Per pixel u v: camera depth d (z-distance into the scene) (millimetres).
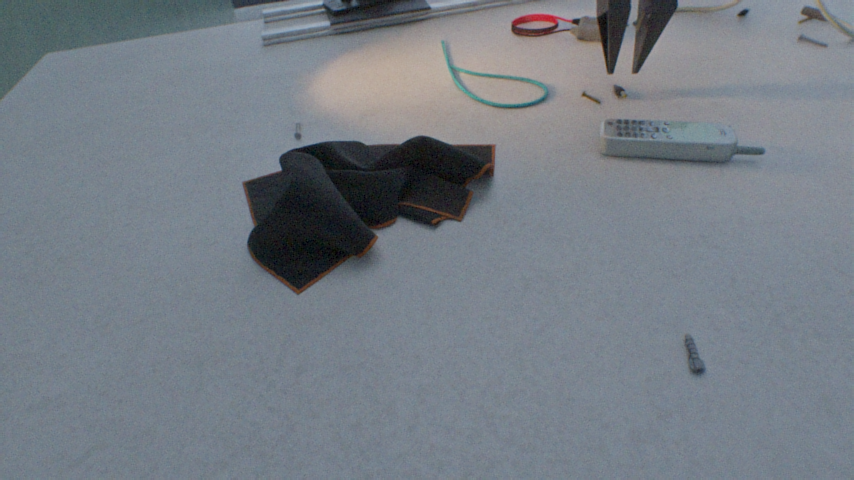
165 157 630
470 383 348
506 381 347
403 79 747
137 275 464
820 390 322
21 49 1219
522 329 379
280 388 358
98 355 396
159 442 335
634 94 647
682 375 339
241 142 642
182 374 375
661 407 323
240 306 423
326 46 883
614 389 335
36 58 1274
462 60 782
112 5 1808
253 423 339
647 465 296
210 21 3331
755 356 345
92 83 847
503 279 420
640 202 481
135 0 2045
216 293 437
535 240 453
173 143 657
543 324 381
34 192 593
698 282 399
